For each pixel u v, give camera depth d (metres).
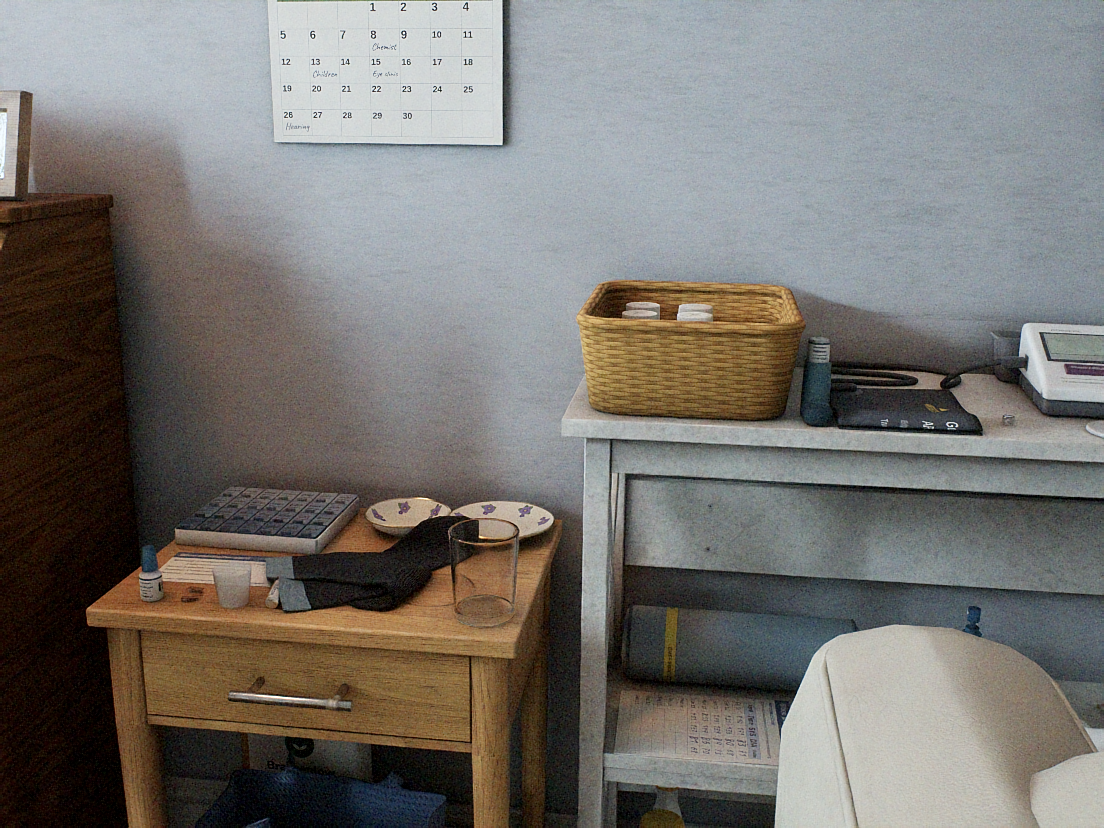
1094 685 1.460
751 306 1.400
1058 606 1.480
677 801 1.472
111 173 1.517
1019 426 1.162
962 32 1.323
